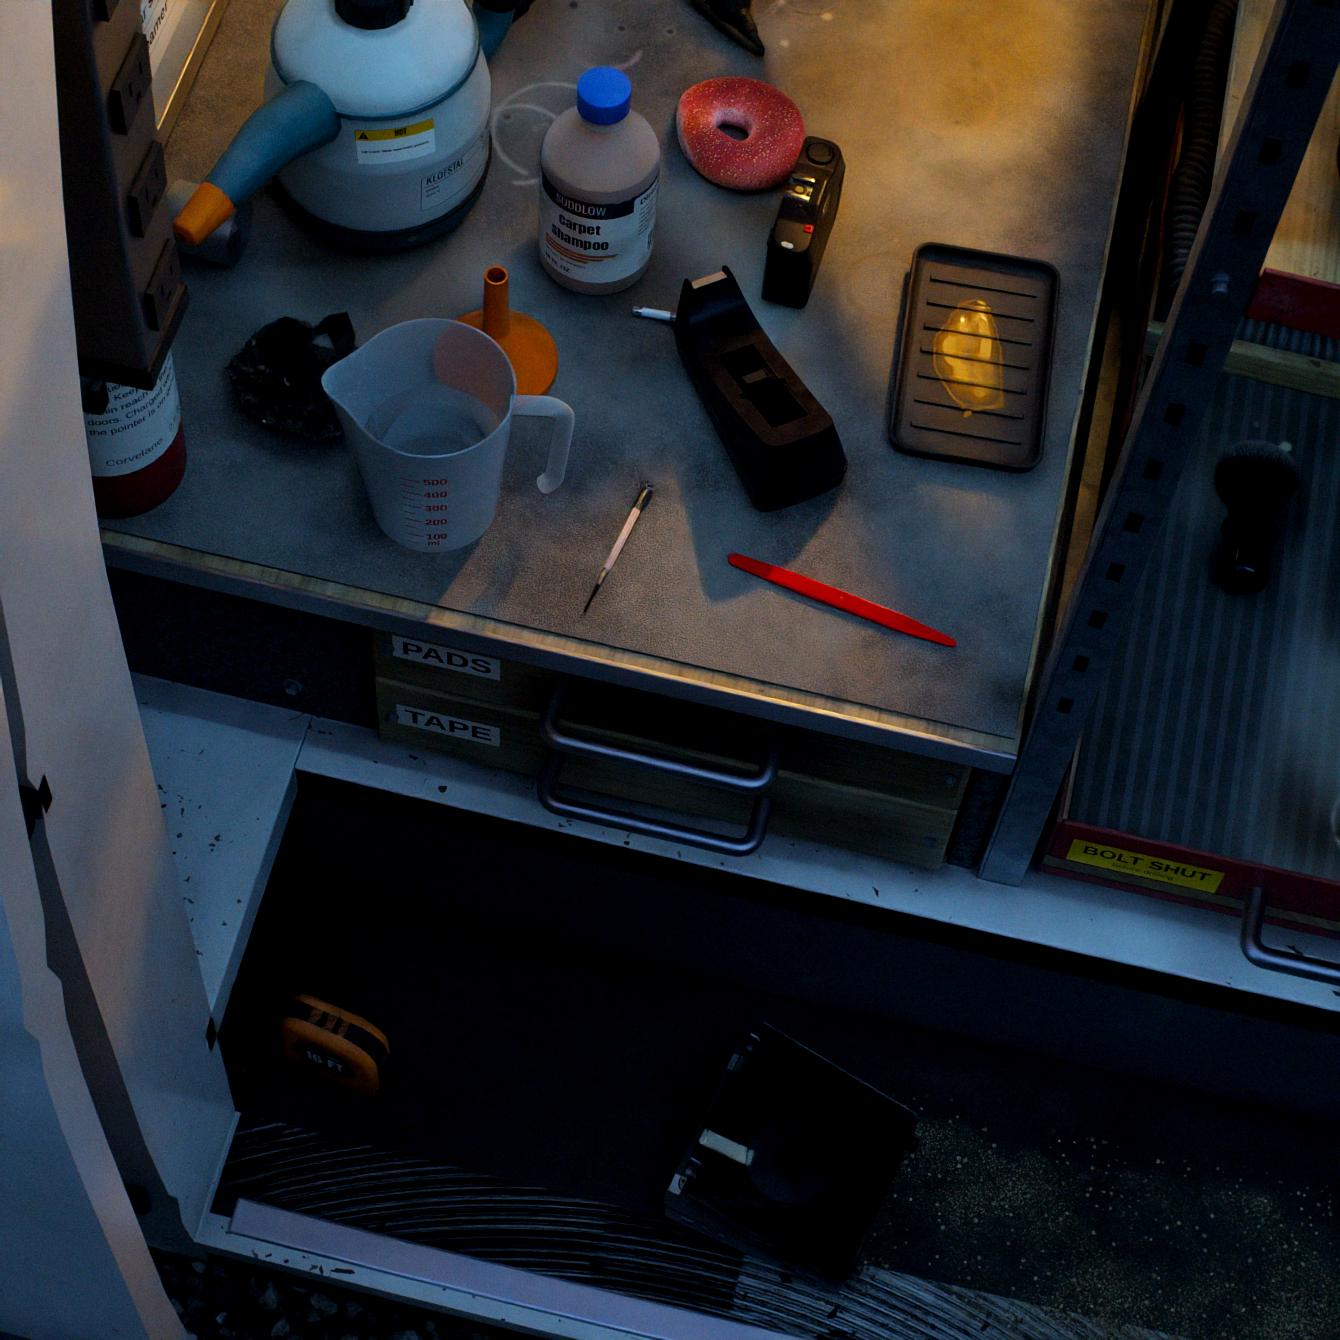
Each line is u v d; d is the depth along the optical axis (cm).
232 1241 183.6
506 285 166.3
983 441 172.8
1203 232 123.0
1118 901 180.8
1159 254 201.5
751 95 183.5
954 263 179.9
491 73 186.4
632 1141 189.1
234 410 171.0
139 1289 149.8
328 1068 187.7
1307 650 184.5
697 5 189.4
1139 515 141.5
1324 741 181.0
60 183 106.5
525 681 170.3
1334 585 187.4
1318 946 179.9
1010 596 167.5
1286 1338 184.5
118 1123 159.4
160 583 173.1
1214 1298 185.7
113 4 107.8
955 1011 191.3
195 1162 178.1
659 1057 192.4
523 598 165.3
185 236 161.8
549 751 176.8
